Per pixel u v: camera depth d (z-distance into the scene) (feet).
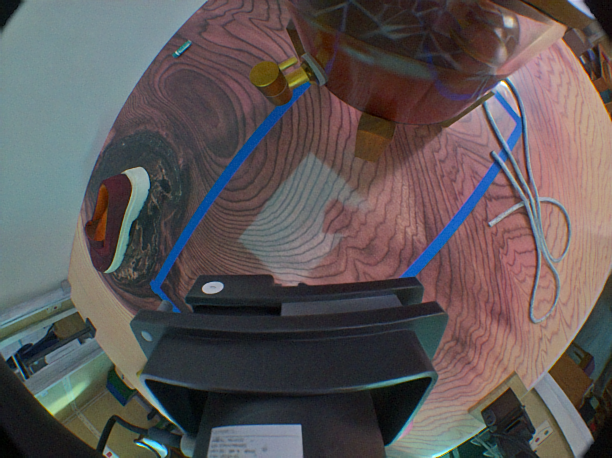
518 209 0.987
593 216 0.779
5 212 0.693
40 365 3.342
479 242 1.068
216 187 1.303
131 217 1.392
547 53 0.671
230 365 0.178
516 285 1.036
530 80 0.809
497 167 0.989
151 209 1.421
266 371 0.174
